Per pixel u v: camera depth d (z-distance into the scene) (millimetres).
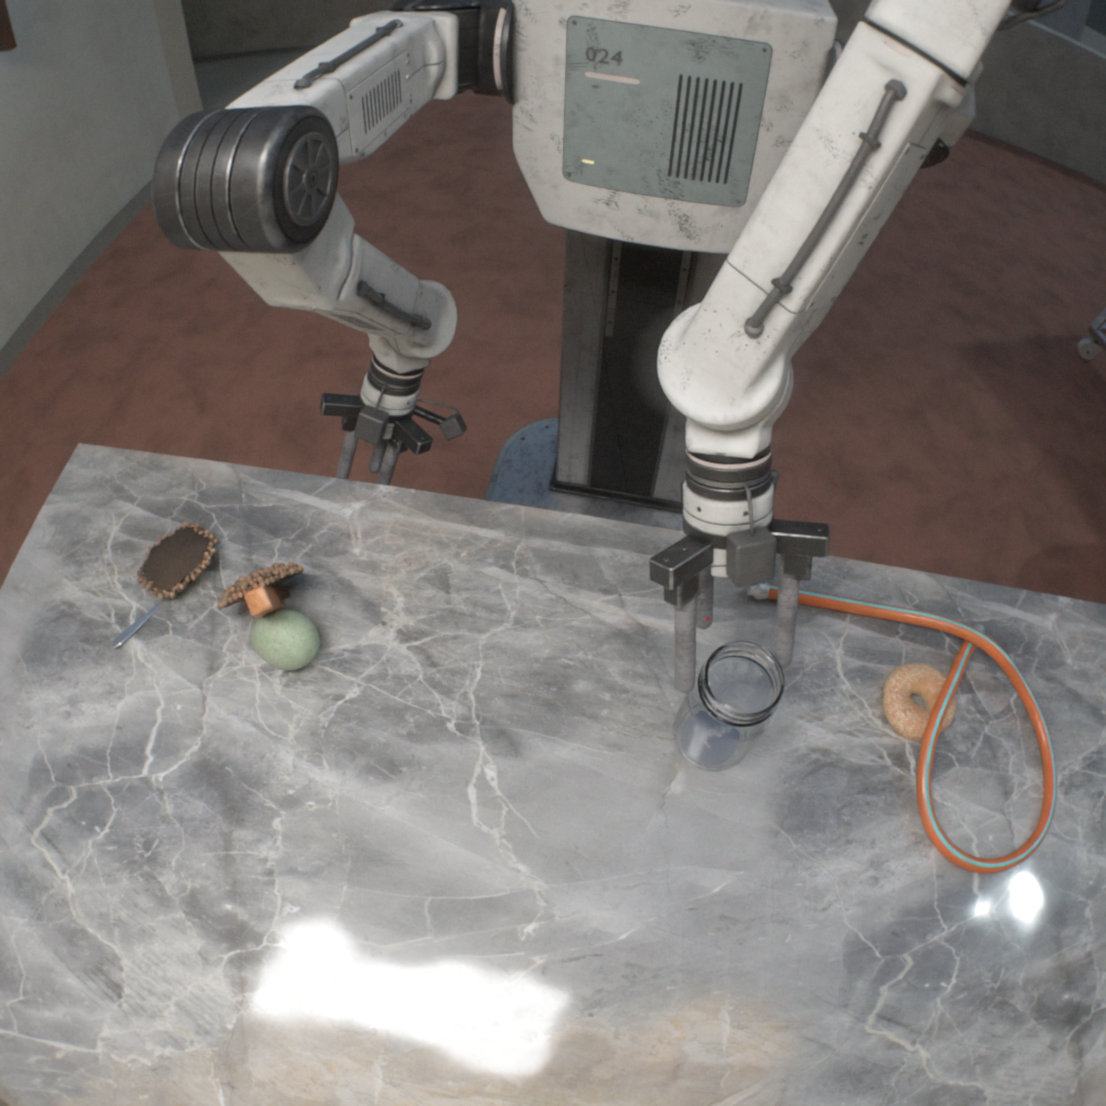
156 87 2560
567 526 850
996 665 755
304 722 720
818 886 633
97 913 594
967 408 2019
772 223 422
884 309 2252
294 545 832
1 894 587
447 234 2401
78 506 861
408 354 826
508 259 2320
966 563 1721
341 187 2601
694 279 1036
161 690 731
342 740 711
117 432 1927
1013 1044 520
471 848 658
